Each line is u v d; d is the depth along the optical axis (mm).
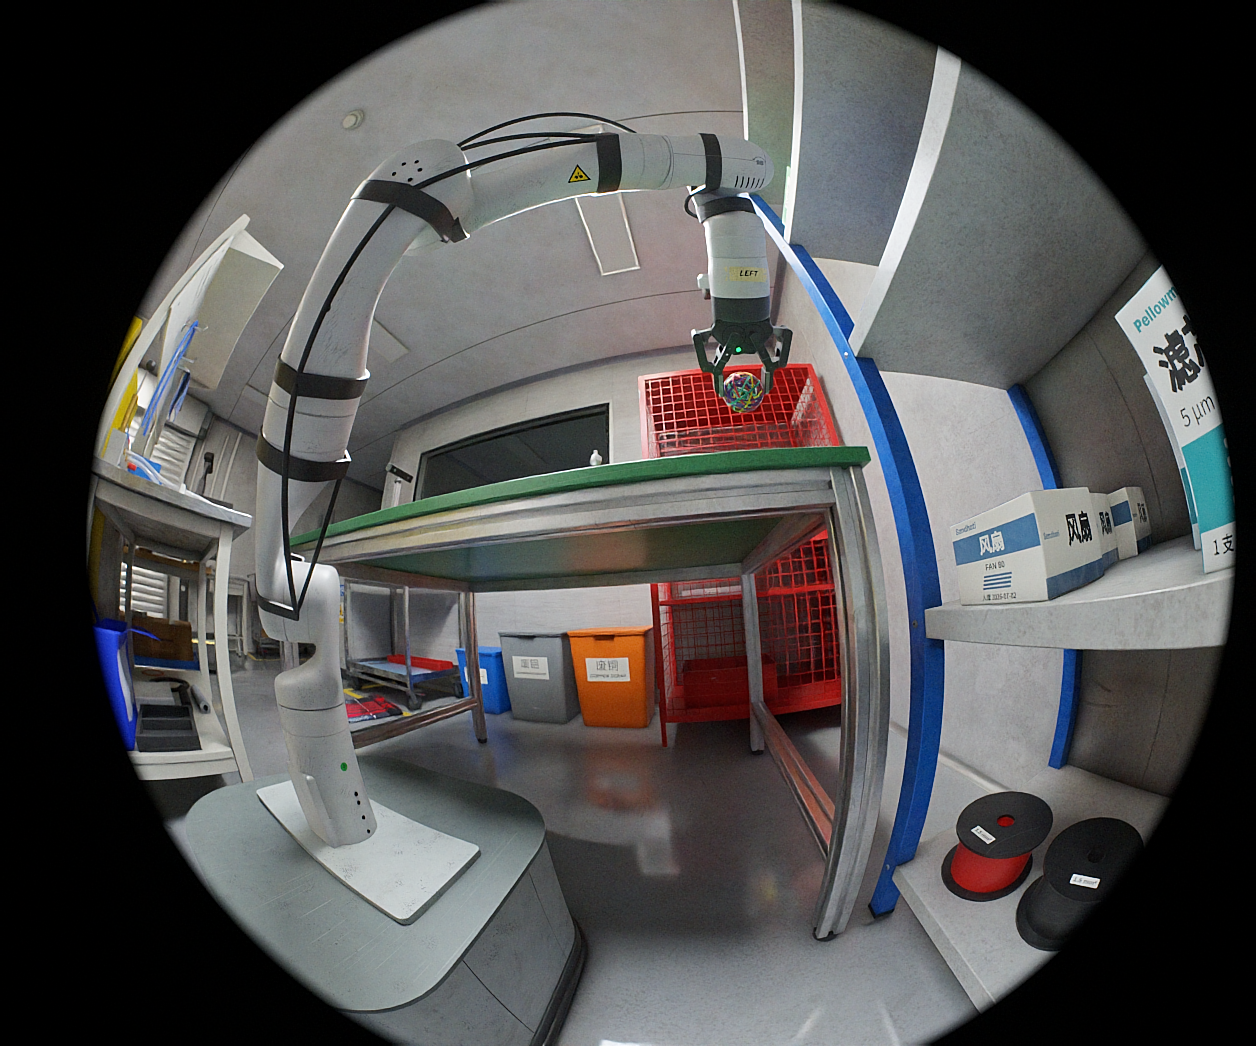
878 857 337
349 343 132
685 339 2063
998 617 176
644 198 970
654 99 411
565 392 2230
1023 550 156
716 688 1264
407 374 1865
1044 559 132
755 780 806
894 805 485
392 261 115
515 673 1505
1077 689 197
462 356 1879
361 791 186
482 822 275
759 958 180
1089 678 180
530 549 659
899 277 218
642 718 1394
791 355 1731
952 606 263
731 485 334
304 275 618
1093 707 149
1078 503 124
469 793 340
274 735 503
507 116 374
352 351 138
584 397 2192
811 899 289
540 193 161
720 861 459
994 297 181
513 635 1529
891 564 1019
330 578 228
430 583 1008
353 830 143
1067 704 206
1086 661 197
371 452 2770
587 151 129
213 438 936
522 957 114
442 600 2049
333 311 106
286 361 100
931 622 282
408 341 1556
